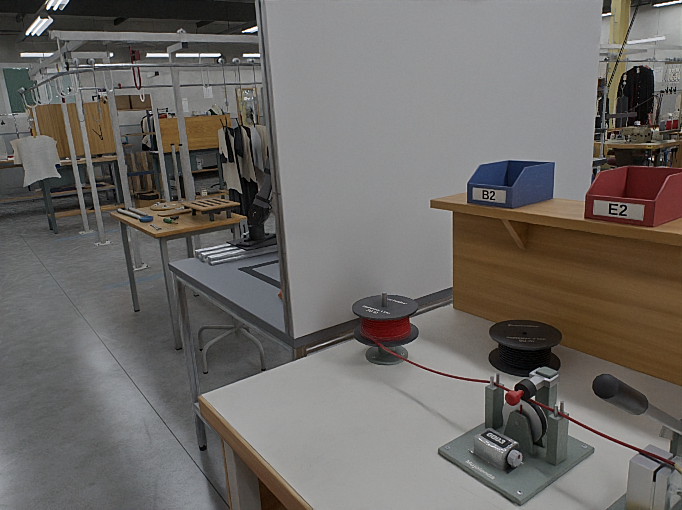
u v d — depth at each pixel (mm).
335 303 1353
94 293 4438
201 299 4125
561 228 951
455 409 815
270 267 1913
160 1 10422
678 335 825
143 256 5542
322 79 1215
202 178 12187
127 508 1948
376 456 718
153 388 2806
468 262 1146
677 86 10849
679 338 825
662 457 562
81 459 2250
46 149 6391
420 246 1488
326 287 1328
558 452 662
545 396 715
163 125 7414
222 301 1657
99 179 10699
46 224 7708
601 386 454
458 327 1109
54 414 2615
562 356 958
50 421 2555
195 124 7670
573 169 1839
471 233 1123
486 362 954
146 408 2616
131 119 11453
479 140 1546
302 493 658
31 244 6453
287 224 1231
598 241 900
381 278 1426
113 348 3335
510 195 960
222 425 826
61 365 3145
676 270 809
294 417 822
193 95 12126
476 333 1075
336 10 1203
